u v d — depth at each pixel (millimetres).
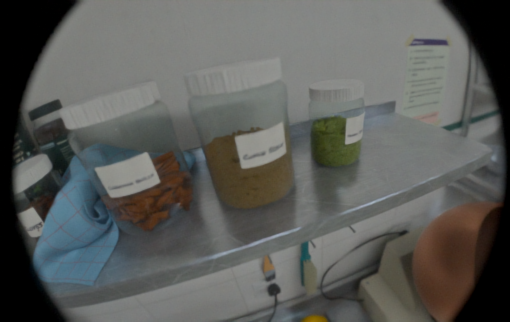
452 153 319
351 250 760
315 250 698
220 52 374
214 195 325
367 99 501
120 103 202
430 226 511
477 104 632
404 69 492
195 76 210
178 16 330
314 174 333
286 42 396
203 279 616
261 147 238
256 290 695
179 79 376
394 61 475
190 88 225
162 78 367
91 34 303
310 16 385
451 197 824
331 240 697
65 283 211
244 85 207
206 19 344
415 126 428
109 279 214
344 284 795
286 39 394
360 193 277
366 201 262
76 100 340
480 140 719
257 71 207
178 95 387
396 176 295
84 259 241
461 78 558
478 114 657
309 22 390
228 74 201
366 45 439
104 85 344
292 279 739
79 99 341
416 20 440
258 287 690
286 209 273
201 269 230
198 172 399
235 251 231
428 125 423
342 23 405
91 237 248
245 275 658
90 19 292
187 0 323
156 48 343
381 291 707
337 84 302
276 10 366
